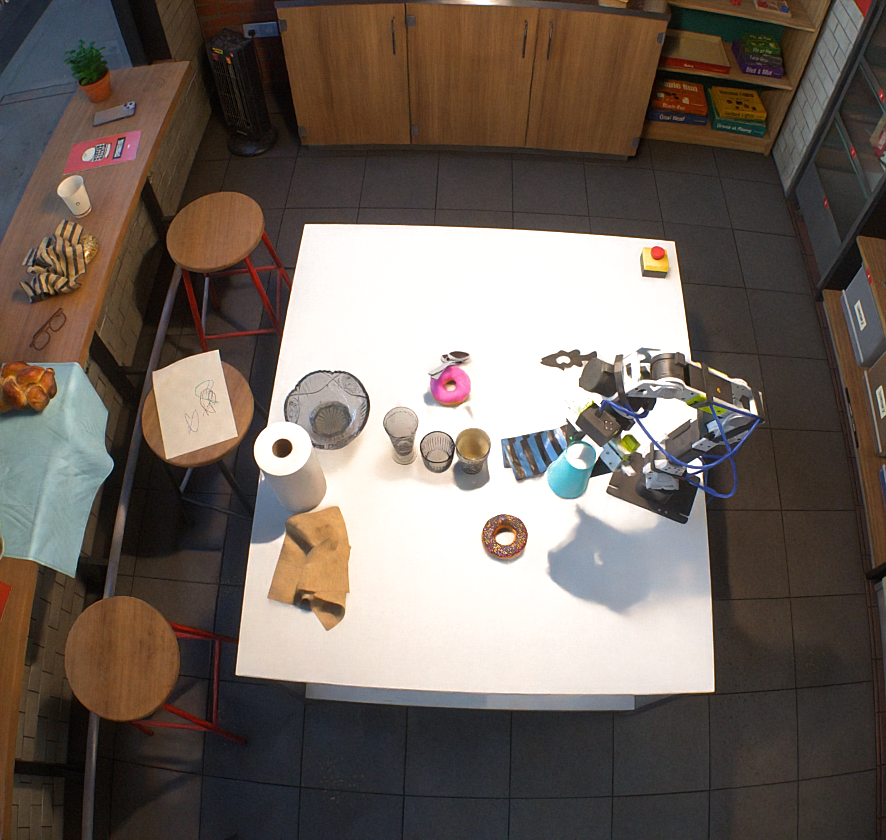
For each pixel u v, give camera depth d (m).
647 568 1.715
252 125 3.174
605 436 1.330
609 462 1.415
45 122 3.509
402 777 2.215
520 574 1.708
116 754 2.199
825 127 2.817
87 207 1.942
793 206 3.259
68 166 2.049
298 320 1.990
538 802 2.185
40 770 1.880
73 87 3.635
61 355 1.753
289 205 3.183
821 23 2.613
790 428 2.755
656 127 3.314
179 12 2.820
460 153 3.327
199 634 2.003
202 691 2.312
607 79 2.812
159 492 2.608
